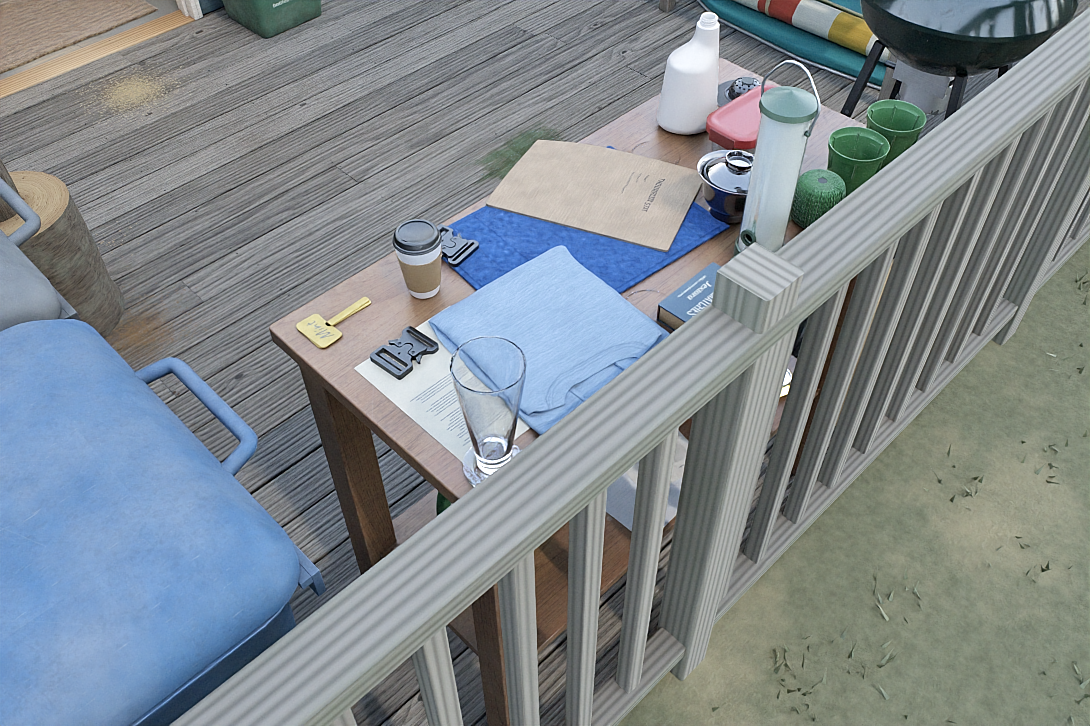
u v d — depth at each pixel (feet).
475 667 6.181
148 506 2.888
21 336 3.412
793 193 4.307
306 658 2.868
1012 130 4.695
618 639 6.303
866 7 7.216
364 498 5.185
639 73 10.958
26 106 10.593
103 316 8.145
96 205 9.420
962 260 5.787
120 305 8.369
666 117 5.242
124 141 10.131
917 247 4.954
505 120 10.340
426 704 3.728
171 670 2.720
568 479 3.299
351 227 9.167
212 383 7.832
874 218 4.227
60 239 7.471
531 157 5.177
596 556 3.969
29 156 9.967
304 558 3.077
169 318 8.344
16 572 2.735
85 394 3.214
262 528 2.957
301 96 10.694
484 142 10.070
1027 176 6.068
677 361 3.664
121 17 11.862
